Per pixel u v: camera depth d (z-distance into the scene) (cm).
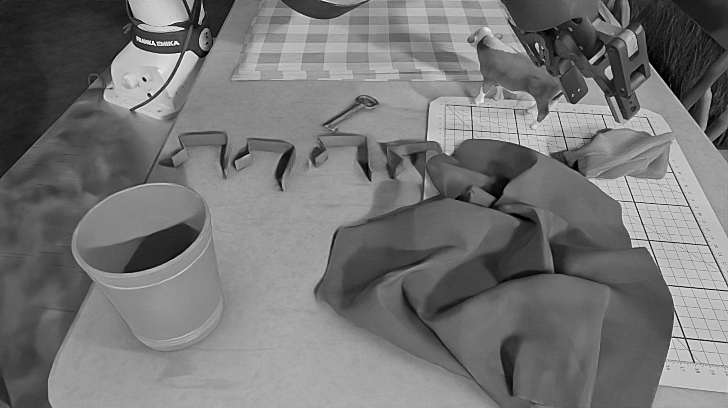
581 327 35.7
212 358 38.0
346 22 78.5
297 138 57.7
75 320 40.6
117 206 36.6
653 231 46.6
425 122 59.8
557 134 57.5
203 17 85.3
